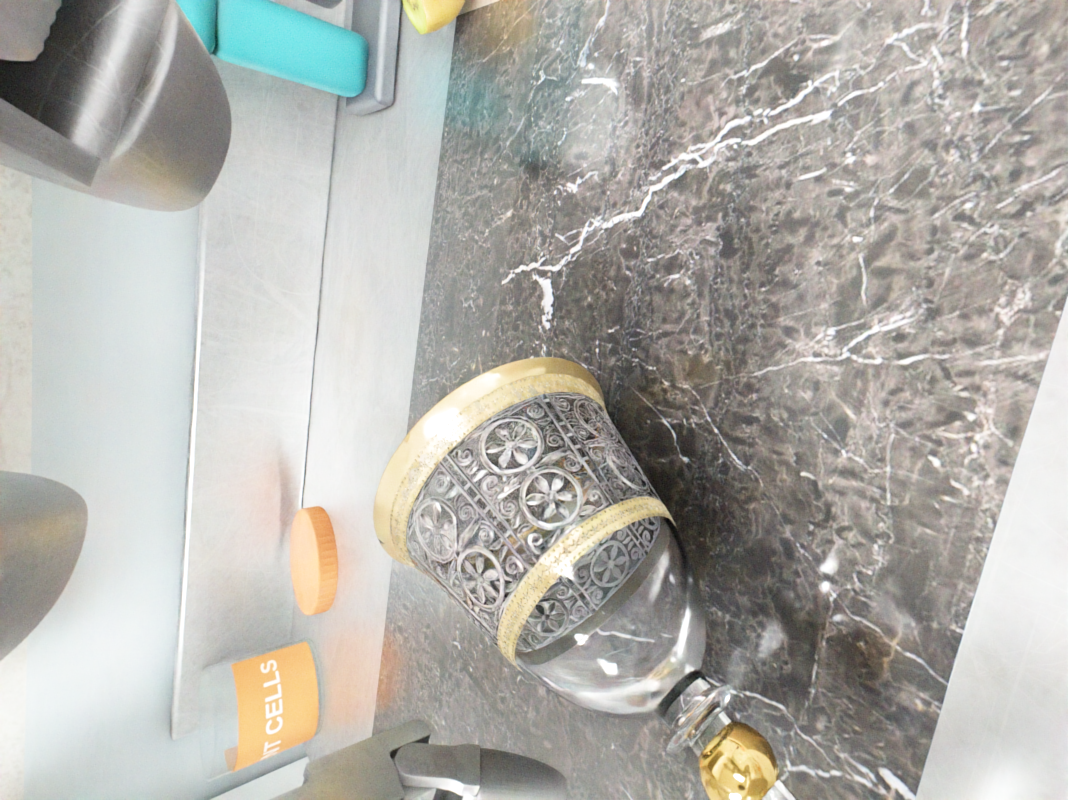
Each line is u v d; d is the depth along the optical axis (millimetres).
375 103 391
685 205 202
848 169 159
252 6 344
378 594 404
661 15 211
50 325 413
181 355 467
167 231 442
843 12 161
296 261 489
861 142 156
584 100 243
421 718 350
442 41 343
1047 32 127
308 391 521
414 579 359
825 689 162
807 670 166
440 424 167
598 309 235
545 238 262
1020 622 130
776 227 175
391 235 395
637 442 218
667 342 207
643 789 213
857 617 156
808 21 168
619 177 227
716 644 190
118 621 484
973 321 136
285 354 501
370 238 423
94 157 58
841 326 160
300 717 473
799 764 167
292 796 152
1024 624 129
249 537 517
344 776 161
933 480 142
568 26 252
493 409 170
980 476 135
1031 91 129
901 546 148
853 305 158
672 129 207
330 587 465
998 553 133
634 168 221
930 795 143
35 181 392
